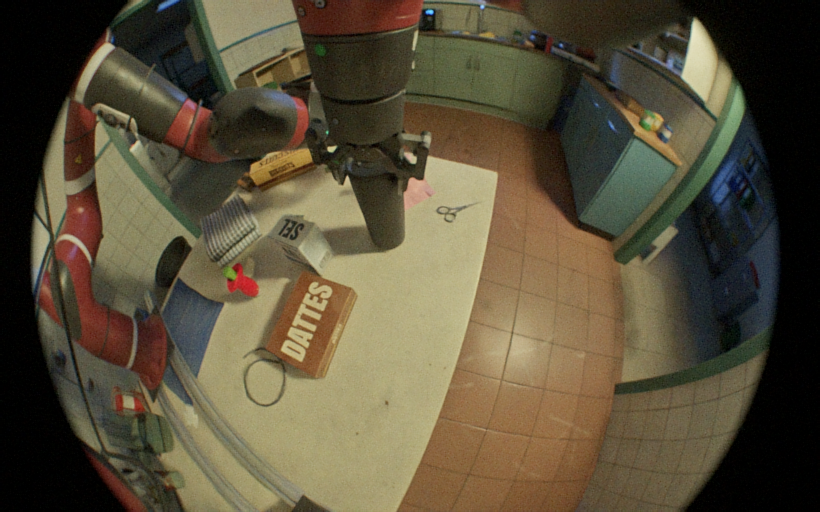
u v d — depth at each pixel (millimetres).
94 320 114
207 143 200
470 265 425
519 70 1556
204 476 194
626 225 1074
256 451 254
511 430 804
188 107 179
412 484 707
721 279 687
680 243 1200
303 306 359
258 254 468
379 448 274
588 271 1176
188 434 236
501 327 1069
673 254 1153
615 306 1037
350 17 73
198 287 432
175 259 1053
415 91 2189
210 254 399
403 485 239
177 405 274
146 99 102
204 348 352
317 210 521
